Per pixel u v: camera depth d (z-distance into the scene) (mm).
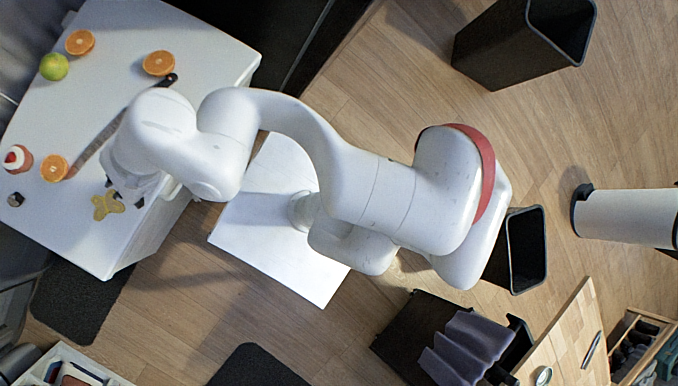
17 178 596
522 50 508
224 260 1475
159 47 446
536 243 874
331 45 409
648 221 617
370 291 1507
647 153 700
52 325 1651
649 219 610
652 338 1150
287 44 483
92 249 693
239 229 811
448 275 320
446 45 763
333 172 246
